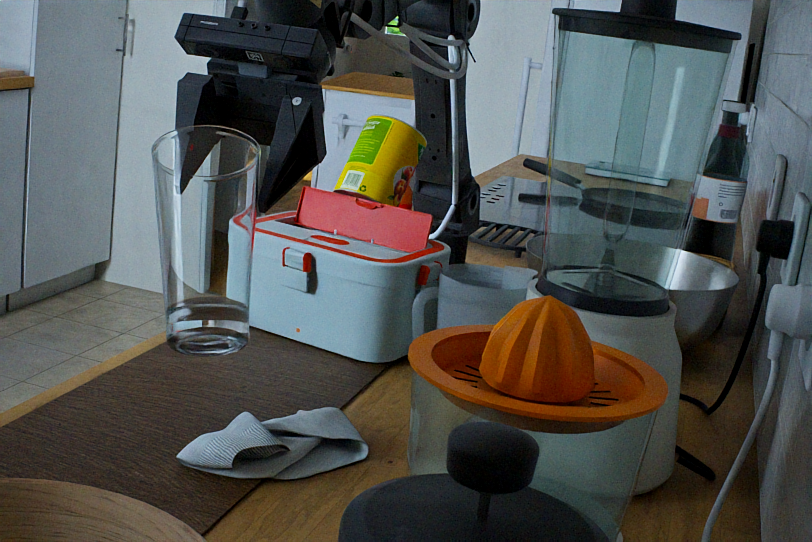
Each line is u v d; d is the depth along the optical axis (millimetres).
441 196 1349
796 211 919
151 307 4071
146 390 922
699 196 1498
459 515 360
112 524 602
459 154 1315
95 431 824
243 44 834
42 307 3904
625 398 616
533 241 1245
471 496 377
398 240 1130
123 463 775
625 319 792
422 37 1099
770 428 876
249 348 1065
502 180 2363
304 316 1086
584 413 540
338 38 976
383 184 1154
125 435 824
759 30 3362
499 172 2516
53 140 3770
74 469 754
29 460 758
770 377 680
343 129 4468
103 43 3958
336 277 1054
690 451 931
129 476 756
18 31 3565
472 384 614
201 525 699
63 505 607
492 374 596
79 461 768
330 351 1079
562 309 592
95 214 4138
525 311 593
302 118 840
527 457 340
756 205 1758
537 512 371
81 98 3890
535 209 2044
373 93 4423
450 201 1345
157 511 594
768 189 1513
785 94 1484
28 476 733
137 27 4082
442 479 391
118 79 4111
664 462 826
